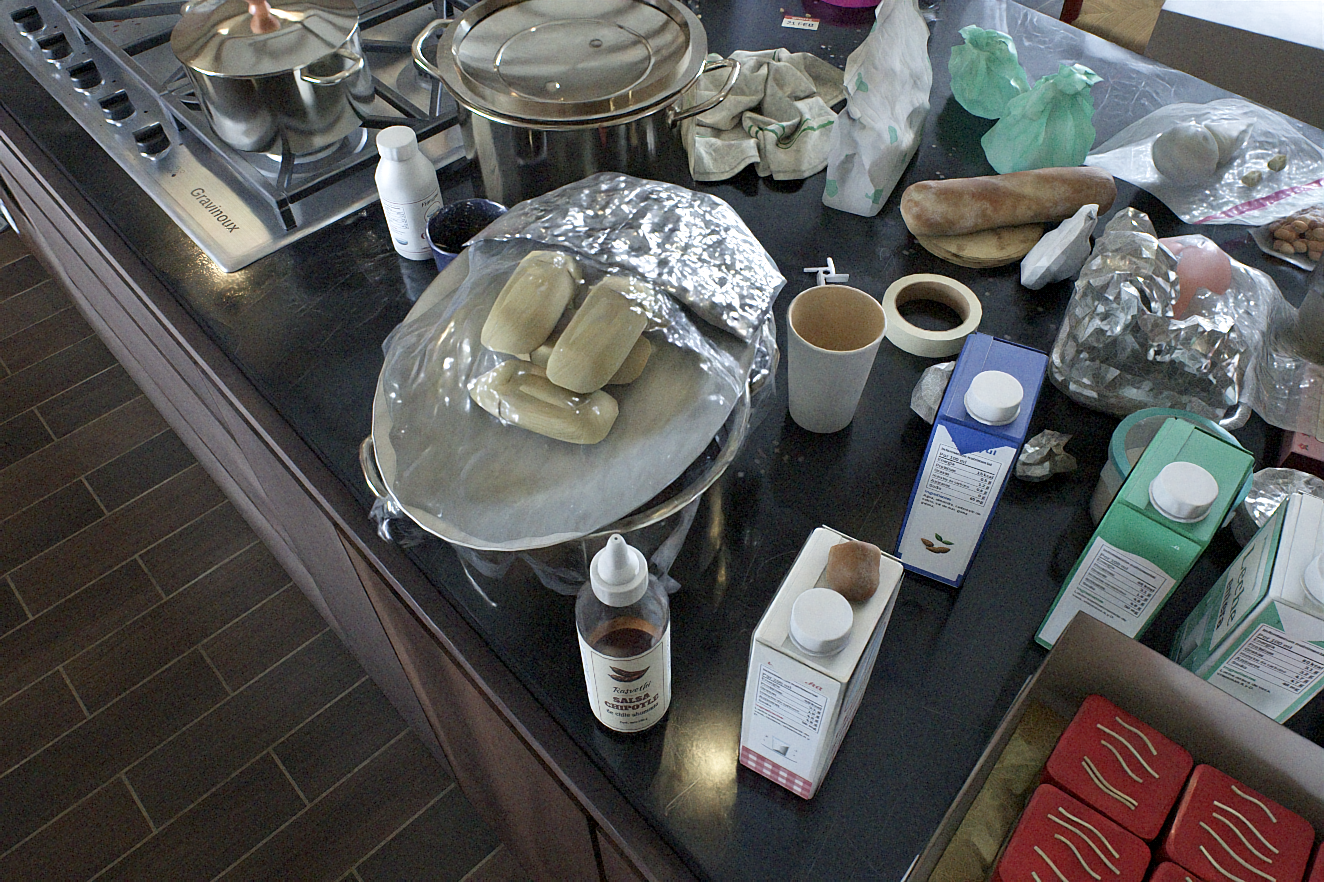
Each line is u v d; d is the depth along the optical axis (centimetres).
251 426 104.4
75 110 126.6
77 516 199.6
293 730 170.3
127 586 189.0
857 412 93.2
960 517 74.1
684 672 76.6
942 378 89.3
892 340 98.7
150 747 168.7
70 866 156.5
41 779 165.4
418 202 101.9
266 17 107.7
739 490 87.6
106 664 178.7
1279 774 64.5
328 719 171.4
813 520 85.4
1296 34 147.8
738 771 71.6
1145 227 86.9
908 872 59.4
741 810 69.8
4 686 176.2
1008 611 79.5
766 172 116.7
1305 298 97.6
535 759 81.2
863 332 88.2
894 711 74.3
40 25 137.7
